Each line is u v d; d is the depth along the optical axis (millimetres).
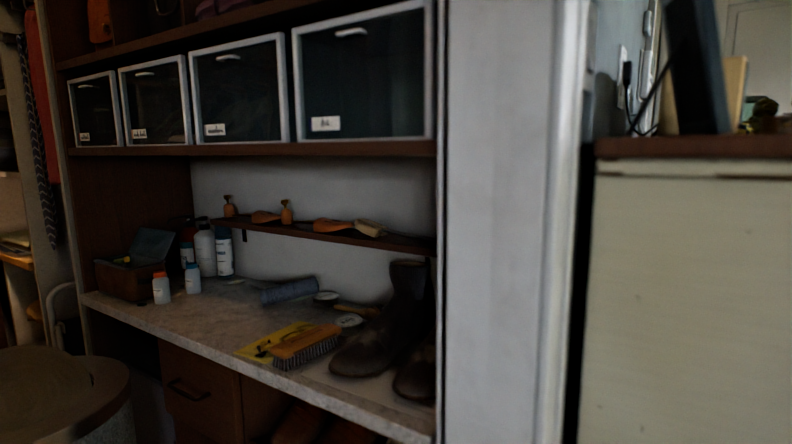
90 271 1333
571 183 513
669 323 554
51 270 1576
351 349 840
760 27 1837
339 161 1170
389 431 687
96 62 1101
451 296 564
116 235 1385
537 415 527
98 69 1194
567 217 521
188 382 1030
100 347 1375
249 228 1259
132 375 1318
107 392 891
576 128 503
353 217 1172
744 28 1865
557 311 525
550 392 532
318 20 762
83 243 1311
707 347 535
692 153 496
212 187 1510
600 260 589
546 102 463
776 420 507
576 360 731
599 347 606
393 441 929
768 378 505
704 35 484
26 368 906
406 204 1070
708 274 523
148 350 1501
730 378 526
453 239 550
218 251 1438
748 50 1869
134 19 1087
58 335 1547
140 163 1426
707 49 484
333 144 691
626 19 859
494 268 525
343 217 1192
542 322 506
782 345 494
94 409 833
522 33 466
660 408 574
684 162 512
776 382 502
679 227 532
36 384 899
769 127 704
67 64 1174
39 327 1854
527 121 477
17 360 906
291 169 1278
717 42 480
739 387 522
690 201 522
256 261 1435
